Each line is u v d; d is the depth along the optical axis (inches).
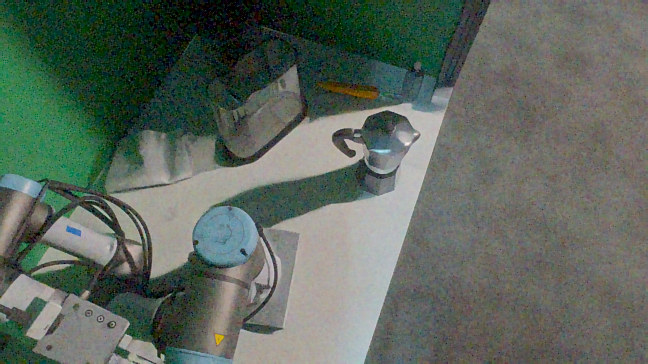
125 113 35.67
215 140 36.42
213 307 22.14
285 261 31.01
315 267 31.52
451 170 70.28
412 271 63.01
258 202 33.85
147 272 28.38
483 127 73.89
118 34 31.82
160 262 31.80
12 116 25.69
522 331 59.13
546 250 64.17
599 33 83.24
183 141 35.16
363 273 31.29
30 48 25.30
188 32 40.39
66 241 25.36
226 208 24.13
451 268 63.14
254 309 29.54
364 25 36.94
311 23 39.14
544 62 80.12
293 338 29.36
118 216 33.45
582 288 61.61
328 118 37.28
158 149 35.07
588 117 74.60
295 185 34.47
